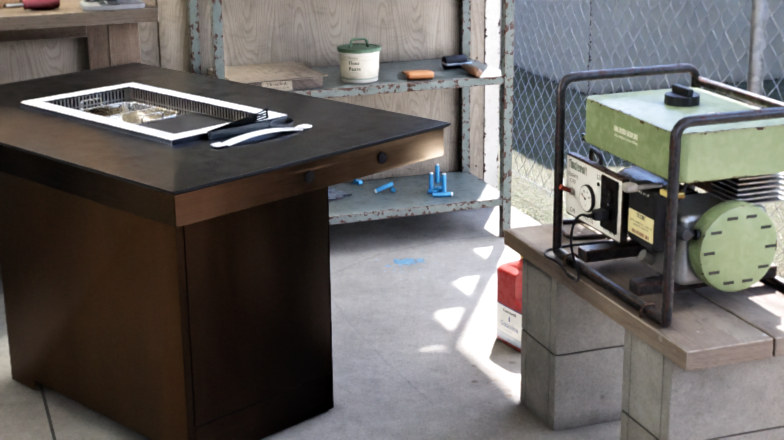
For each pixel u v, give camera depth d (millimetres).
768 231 2665
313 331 3174
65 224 3117
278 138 2904
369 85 4313
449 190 4667
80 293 3137
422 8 4716
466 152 4883
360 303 3994
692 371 2616
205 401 2969
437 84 4377
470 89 4861
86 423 3221
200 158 2741
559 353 3100
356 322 3844
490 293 4066
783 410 2719
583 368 3133
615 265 2989
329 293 3193
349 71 4333
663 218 2660
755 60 3571
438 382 3432
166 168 2666
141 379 3032
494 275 4224
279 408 3141
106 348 3109
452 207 4515
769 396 2697
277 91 3402
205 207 2578
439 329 3785
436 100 4828
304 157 2740
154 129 2947
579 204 2947
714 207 2650
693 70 3034
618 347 3152
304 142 2866
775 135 2636
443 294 4061
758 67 3575
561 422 3153
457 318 3867
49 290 3234
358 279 4201
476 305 3967
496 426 3181
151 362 2988
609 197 2794
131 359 3044
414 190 4672
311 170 2764
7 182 3263
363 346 3670
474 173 4957
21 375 3425
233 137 2918
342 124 3030
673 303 2754
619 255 2958
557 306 3064
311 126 2991
